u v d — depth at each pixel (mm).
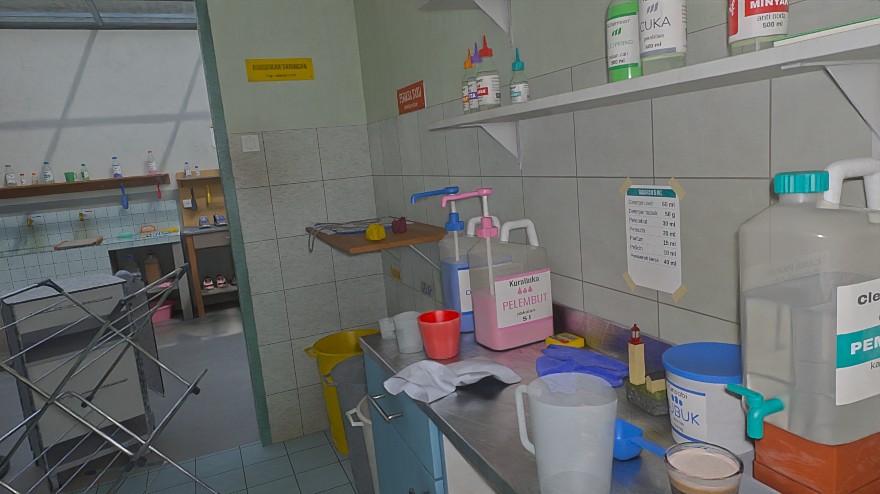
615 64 990
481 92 1417
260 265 2764
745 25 771
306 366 2906
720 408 858
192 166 5843
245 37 2628
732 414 857
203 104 5819
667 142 1101
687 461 739
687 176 1069
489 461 928
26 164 5315
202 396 3583
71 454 2729
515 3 1509
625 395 1119
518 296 1415
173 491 2543
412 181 2409
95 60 5429
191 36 5711
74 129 5425
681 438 916
